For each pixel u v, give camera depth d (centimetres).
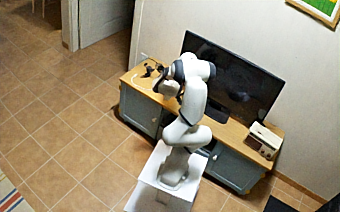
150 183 140.2
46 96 234.5
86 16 273.5
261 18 148.7
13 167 172.7
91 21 285.7
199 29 180.7
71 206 163.3
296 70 152.6
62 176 179.1
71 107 230.7
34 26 326.3
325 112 153.2
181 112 118.3
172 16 187.6
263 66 166.6
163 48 210.2
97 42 315.6
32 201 157.6
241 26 160.3
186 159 134.1
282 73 160.3
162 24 197.1
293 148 185.5
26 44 291.7
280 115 178.3
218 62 160.7
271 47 155.5
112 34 335.1
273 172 210.2
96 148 204.4
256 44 161.0
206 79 117.4
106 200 173.1
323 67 139.1
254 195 195.0
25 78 247.0
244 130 175.2
